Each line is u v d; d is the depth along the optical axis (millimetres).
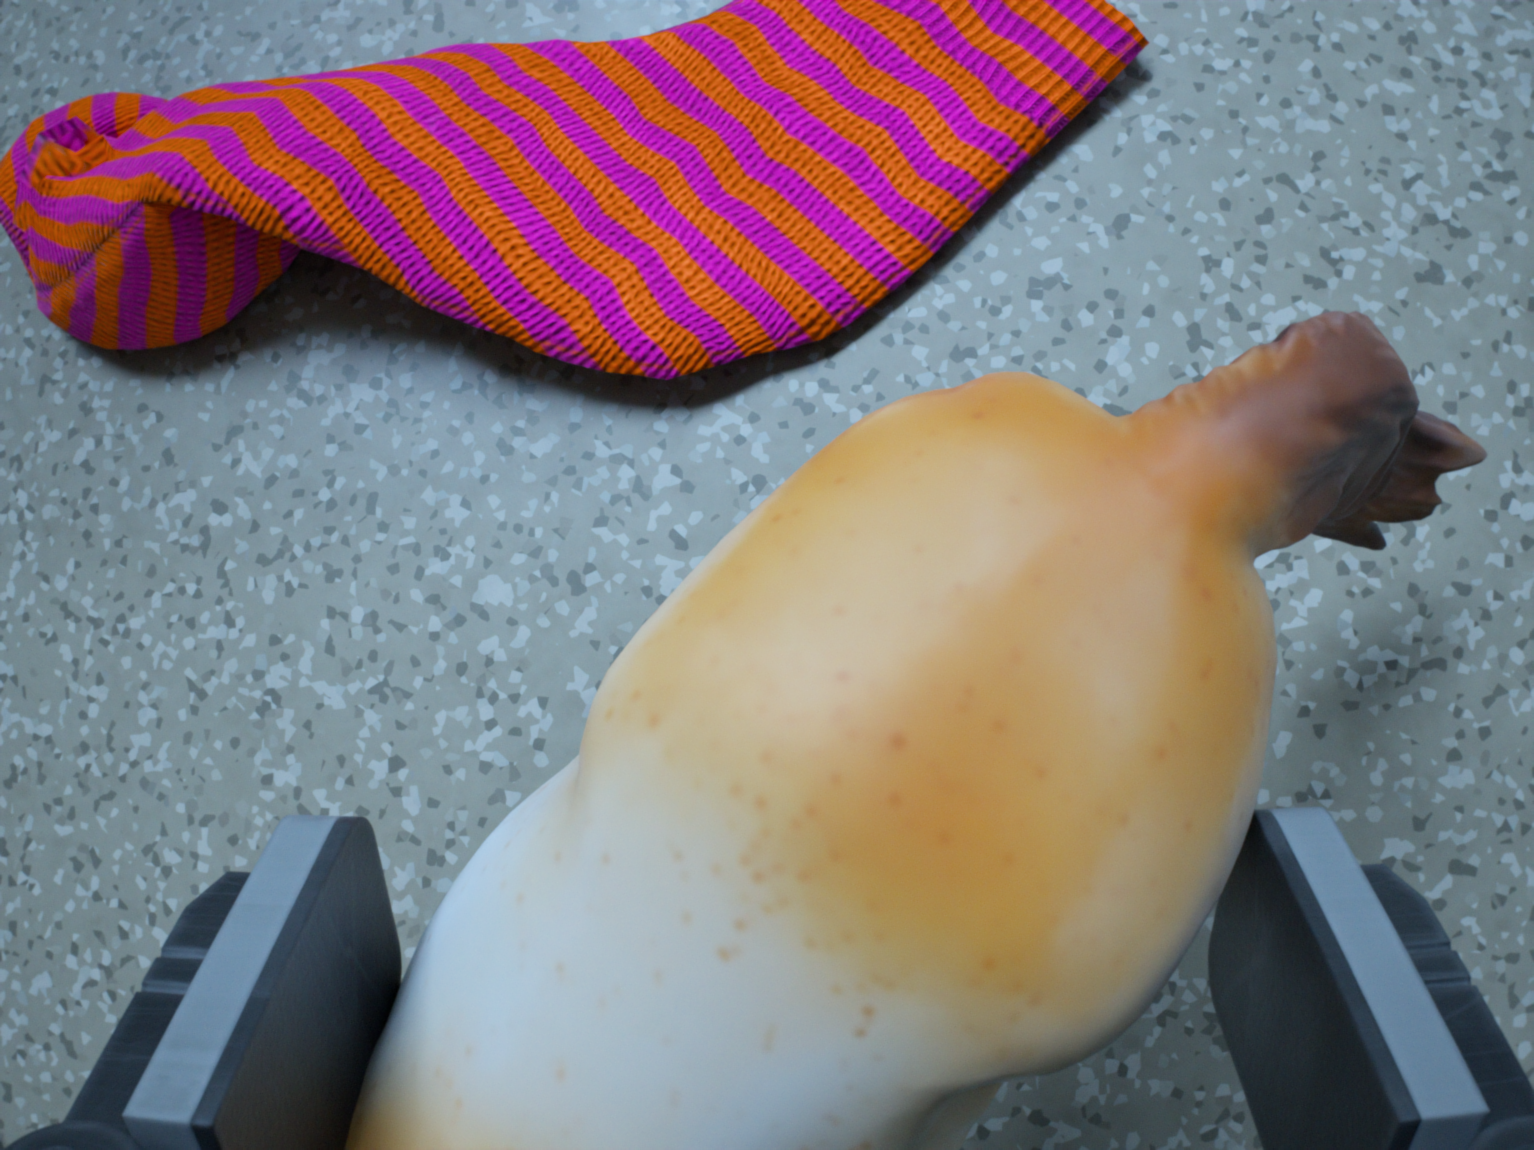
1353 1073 80
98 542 241
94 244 217
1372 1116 76
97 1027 227
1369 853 196
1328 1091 84
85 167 227
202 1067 81
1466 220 207
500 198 215
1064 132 221
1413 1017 80
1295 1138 89
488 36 243
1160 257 216
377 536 231
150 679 235
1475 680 197
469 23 244
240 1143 80
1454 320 206
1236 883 107
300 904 96
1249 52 218
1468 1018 84
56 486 245
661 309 215
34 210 224
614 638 222
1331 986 85
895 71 220
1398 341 207
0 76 264
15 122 261
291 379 239
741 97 224
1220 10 220
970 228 222
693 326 215
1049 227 219
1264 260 212
